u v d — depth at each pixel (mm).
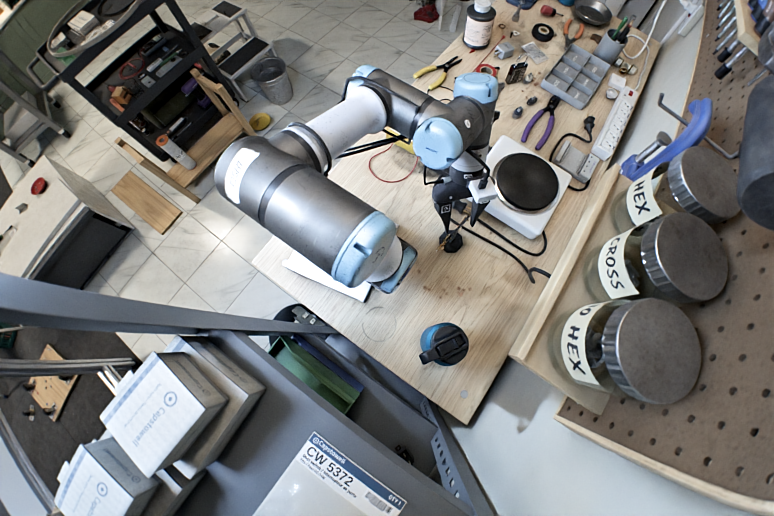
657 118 661
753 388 150
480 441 523
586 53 889
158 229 1620
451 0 2297
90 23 1061
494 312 660
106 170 1749
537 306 304
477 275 684
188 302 1523
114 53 2078
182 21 1268
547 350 285
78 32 1080
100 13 1114
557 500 276
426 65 2056
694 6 693
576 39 930
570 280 307
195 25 1598
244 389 283
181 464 254
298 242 248
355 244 243
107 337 1448
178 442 225
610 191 340
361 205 254
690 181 231
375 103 352
